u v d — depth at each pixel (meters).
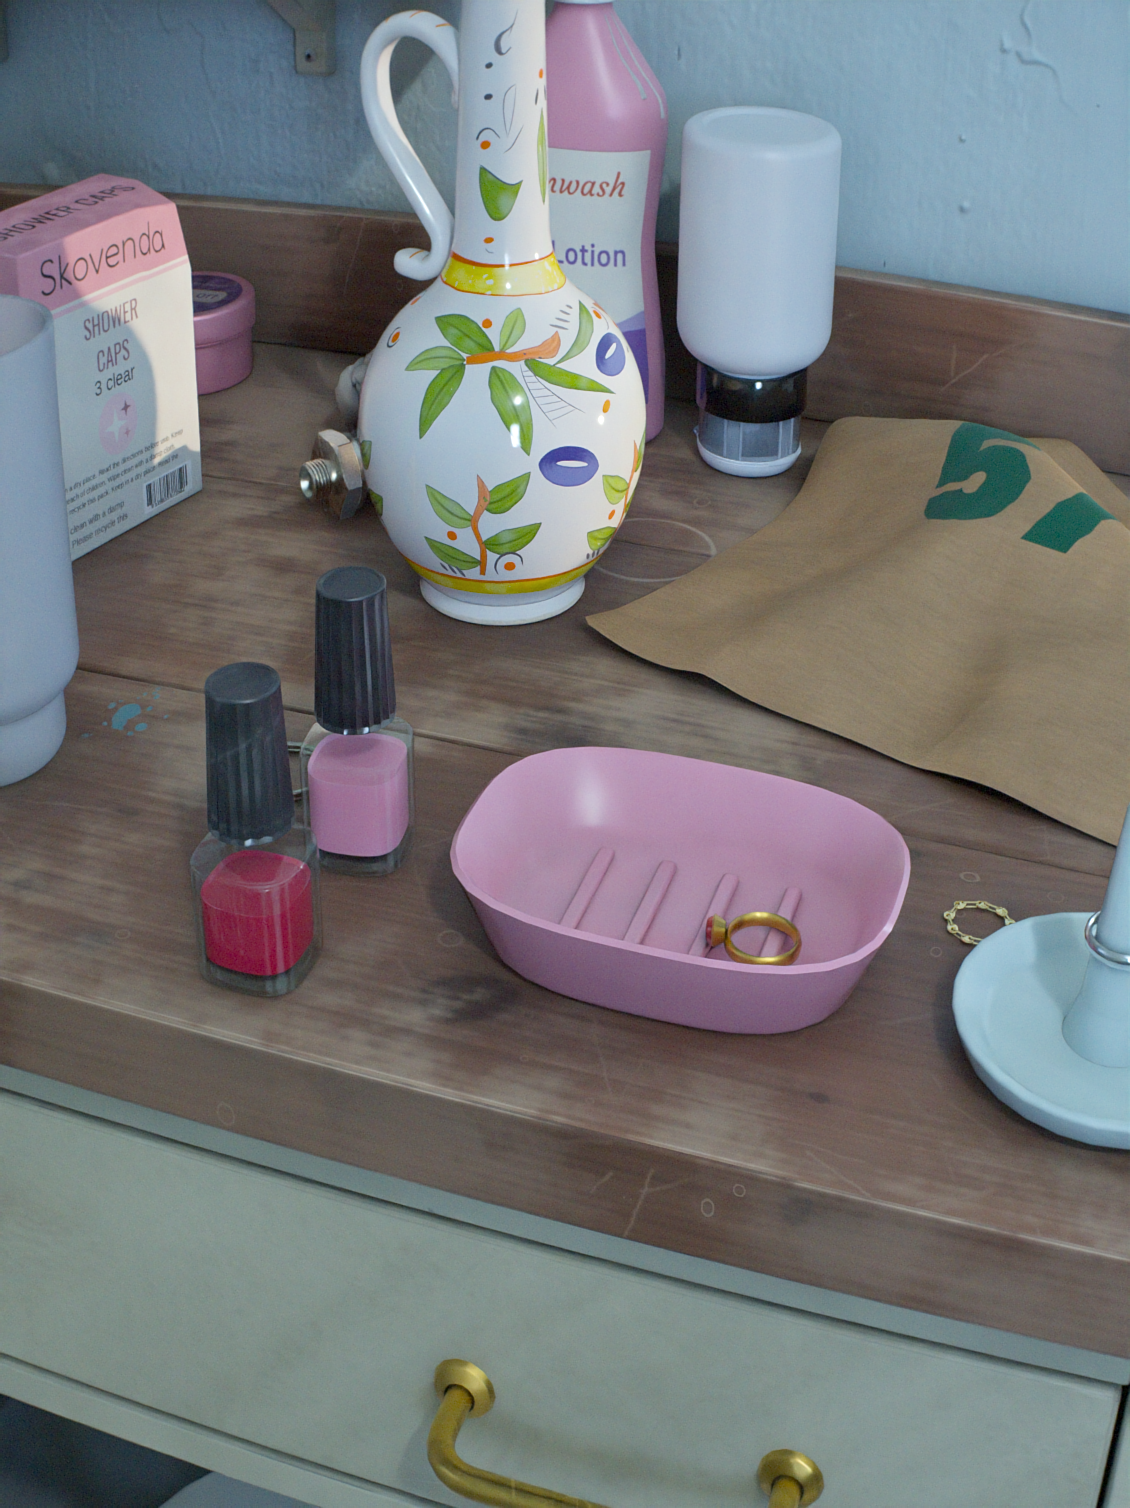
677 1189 0.498
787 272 0.766
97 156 0.940
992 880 0.589
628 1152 0.498
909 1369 0.526
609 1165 0.501
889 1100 0.509
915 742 0.648
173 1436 0.639
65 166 0.948
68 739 0.643
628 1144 0.497
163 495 0.782
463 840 0.553
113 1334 0.625
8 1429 1.258
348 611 0.553
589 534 0.688
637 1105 0.506
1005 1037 0.519
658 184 0.802
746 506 0.796
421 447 0.664
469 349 0.659
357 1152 0.527
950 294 0.827
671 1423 0.562
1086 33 0.774
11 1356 0.650
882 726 0.652
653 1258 0.537
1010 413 0.840
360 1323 0.584
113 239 0.719
